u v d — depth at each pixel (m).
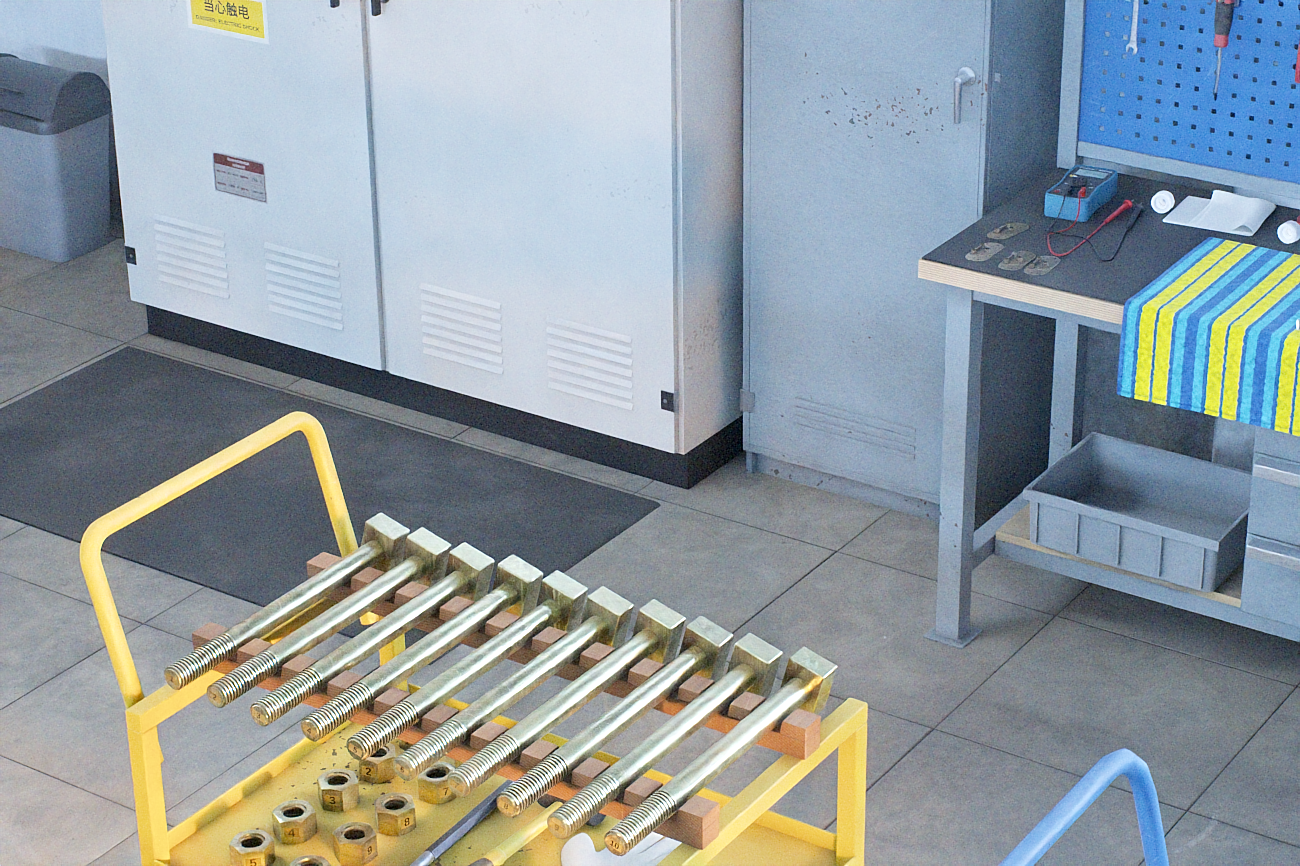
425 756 3.606
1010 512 5.507
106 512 5.918
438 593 3.994
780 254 5.774
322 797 4.060
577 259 5.867
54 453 6.183
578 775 3.580
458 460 6.124
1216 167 5.292
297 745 4.187
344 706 3.718
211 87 6.299
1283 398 4.731
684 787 3.527
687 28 5.546
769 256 5.792
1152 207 5.271
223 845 3.991
